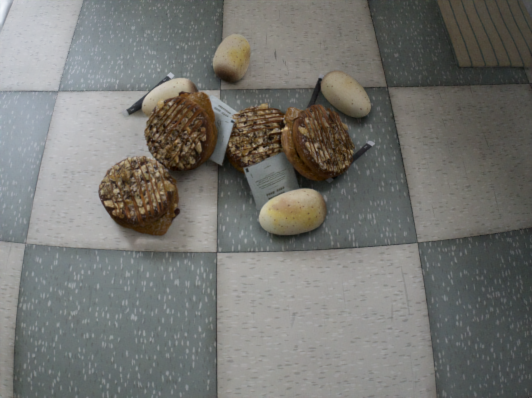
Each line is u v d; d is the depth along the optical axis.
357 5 1.096
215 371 0.627
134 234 0.759
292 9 1.083
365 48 1.017
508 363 0.615
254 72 0.971
